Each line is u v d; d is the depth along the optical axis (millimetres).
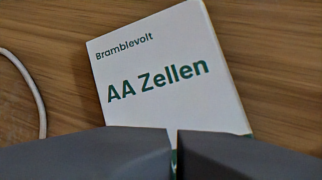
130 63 224
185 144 68
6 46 309
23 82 293
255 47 201
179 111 203
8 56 300
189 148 64
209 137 76
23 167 52
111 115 226
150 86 215
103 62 235
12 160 55
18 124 289
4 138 295
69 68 269
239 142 71
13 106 295
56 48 279
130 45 226
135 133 79
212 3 218
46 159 56
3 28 315
